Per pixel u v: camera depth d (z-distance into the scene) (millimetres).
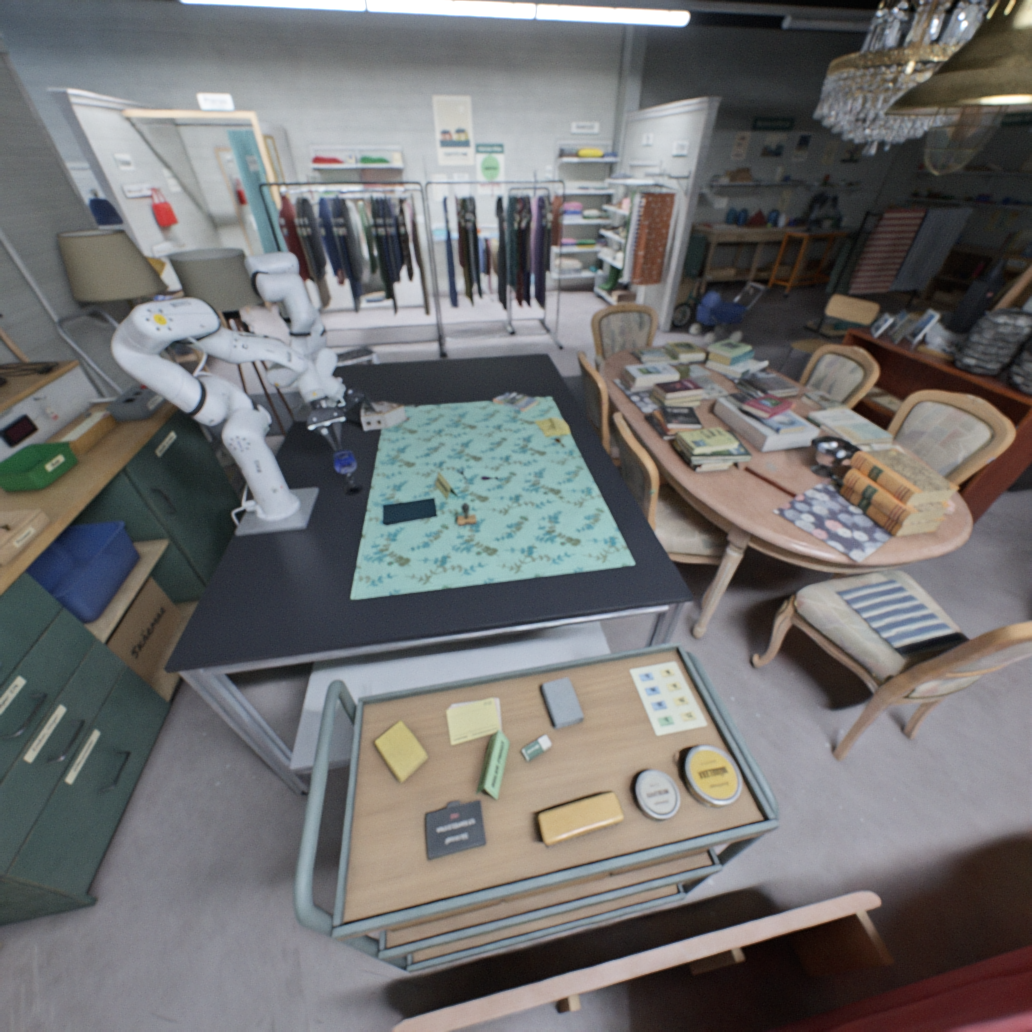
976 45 912
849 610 1505
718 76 5920
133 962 1207
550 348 5094
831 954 1085
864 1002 1025
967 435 1813
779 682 1850
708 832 756
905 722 1718
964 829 1445
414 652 1699
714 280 7108
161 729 1700
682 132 4627
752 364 2535
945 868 1365
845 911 994
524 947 1229
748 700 1788
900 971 1193
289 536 1289
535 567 1189
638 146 5577
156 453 1777
